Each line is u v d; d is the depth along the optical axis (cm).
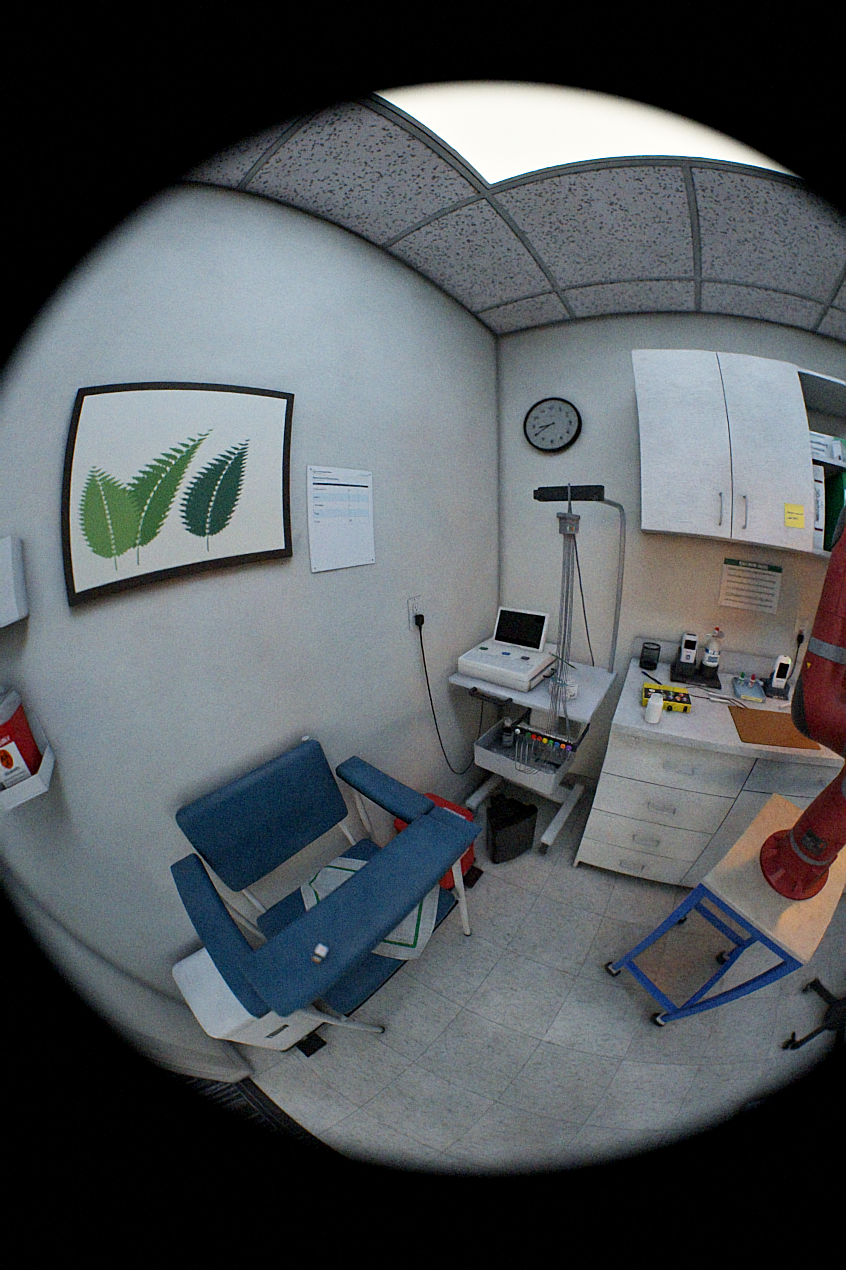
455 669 137.9
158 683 40.2
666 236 32.4
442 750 137.4
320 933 30.0
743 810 69.7
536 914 93.5
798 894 24.7
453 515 120.2
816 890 22.9
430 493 106.3
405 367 80.9
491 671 121.4
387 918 35.8
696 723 80.7
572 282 71.5
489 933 85.6
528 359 118.3
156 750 38.6
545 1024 44.7
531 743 149.7
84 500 19.5
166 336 20.0
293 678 71.4
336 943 28.9
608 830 99.1
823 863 24.0
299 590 70.1
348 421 70.5
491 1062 30.1
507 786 173.6
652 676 114.5
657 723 83.4
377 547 90.4
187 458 36.9
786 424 53.9
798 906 22.8
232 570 53.7
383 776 75.8
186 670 46.2
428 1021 46.1
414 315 75.1
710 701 91.8
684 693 93.1
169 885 32.1
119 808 27.1
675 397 71.5
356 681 90.7
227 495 47.4
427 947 78.0
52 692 17.0
